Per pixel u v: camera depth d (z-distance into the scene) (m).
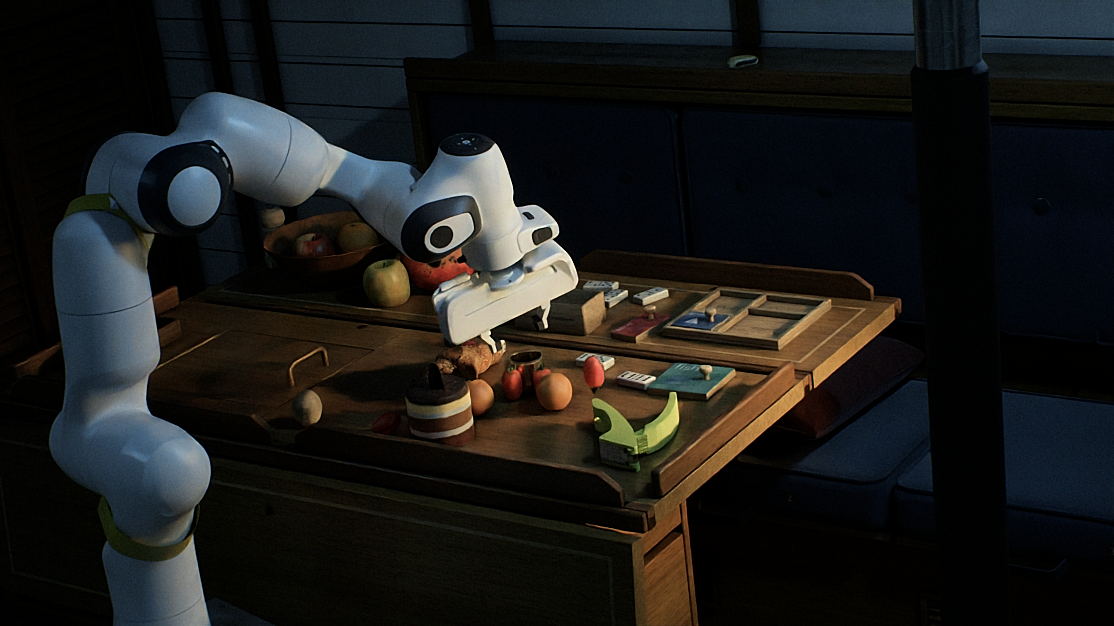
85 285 2.231
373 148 4.347
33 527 2.964
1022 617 3.021
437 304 2.632
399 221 2.511
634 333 2.895
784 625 3.283
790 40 3.690
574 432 2.611
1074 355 3.329
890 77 3.254
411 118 3.848
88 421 2.322
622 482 2.450
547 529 2.409
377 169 2.579
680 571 2.824
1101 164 3.111
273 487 2.656
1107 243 3.154
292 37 4.371
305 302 3.234
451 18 4.109
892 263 3.379
